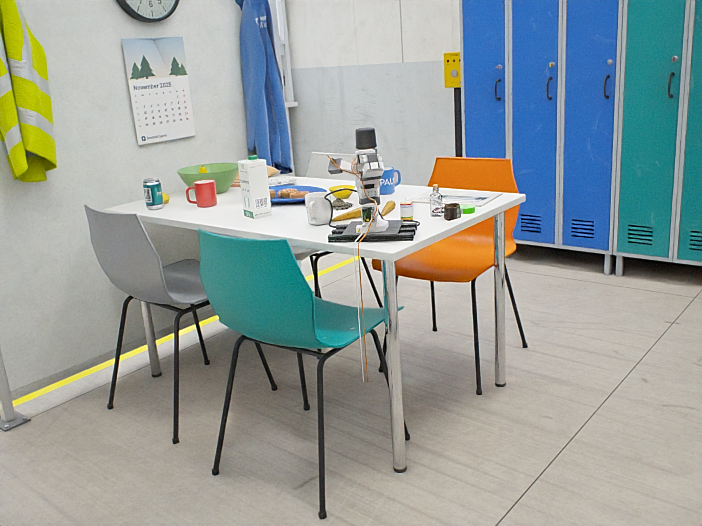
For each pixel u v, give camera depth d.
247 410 2.588
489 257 2.657
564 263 3.989
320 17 5.112
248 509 2.020
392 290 1.965
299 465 2.217
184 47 3.001
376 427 2.407
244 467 2.228
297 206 2.504
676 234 3.452
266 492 2.092
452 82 4.455
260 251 1.813
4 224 2.506
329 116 5.315
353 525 1.919
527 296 3.522
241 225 2.281
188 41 3.013
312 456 2.262
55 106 2.594
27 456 2.385
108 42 2.725
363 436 2.357
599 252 3.729
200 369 2.961
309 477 2.151
